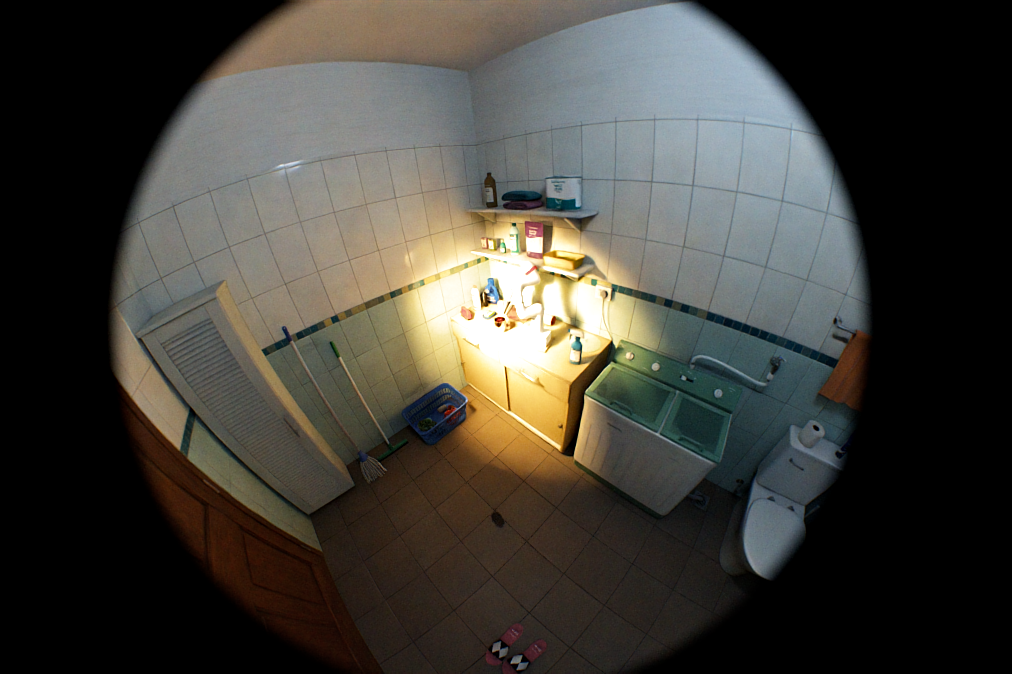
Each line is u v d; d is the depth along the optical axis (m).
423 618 0.997
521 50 1.174
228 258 1.007
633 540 1.257
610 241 1.406
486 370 2.151
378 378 1.902
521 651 0.825
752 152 0.699
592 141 1.203
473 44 1.106
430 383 2.296
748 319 0.987
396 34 0.875
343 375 1.691
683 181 0.979
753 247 0.861
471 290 2.273
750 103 0.608
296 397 1.486
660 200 1.101
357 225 1.446
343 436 1.823
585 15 0.797
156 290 0.766
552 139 1.359
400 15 0.725
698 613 0.770
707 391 1.178
